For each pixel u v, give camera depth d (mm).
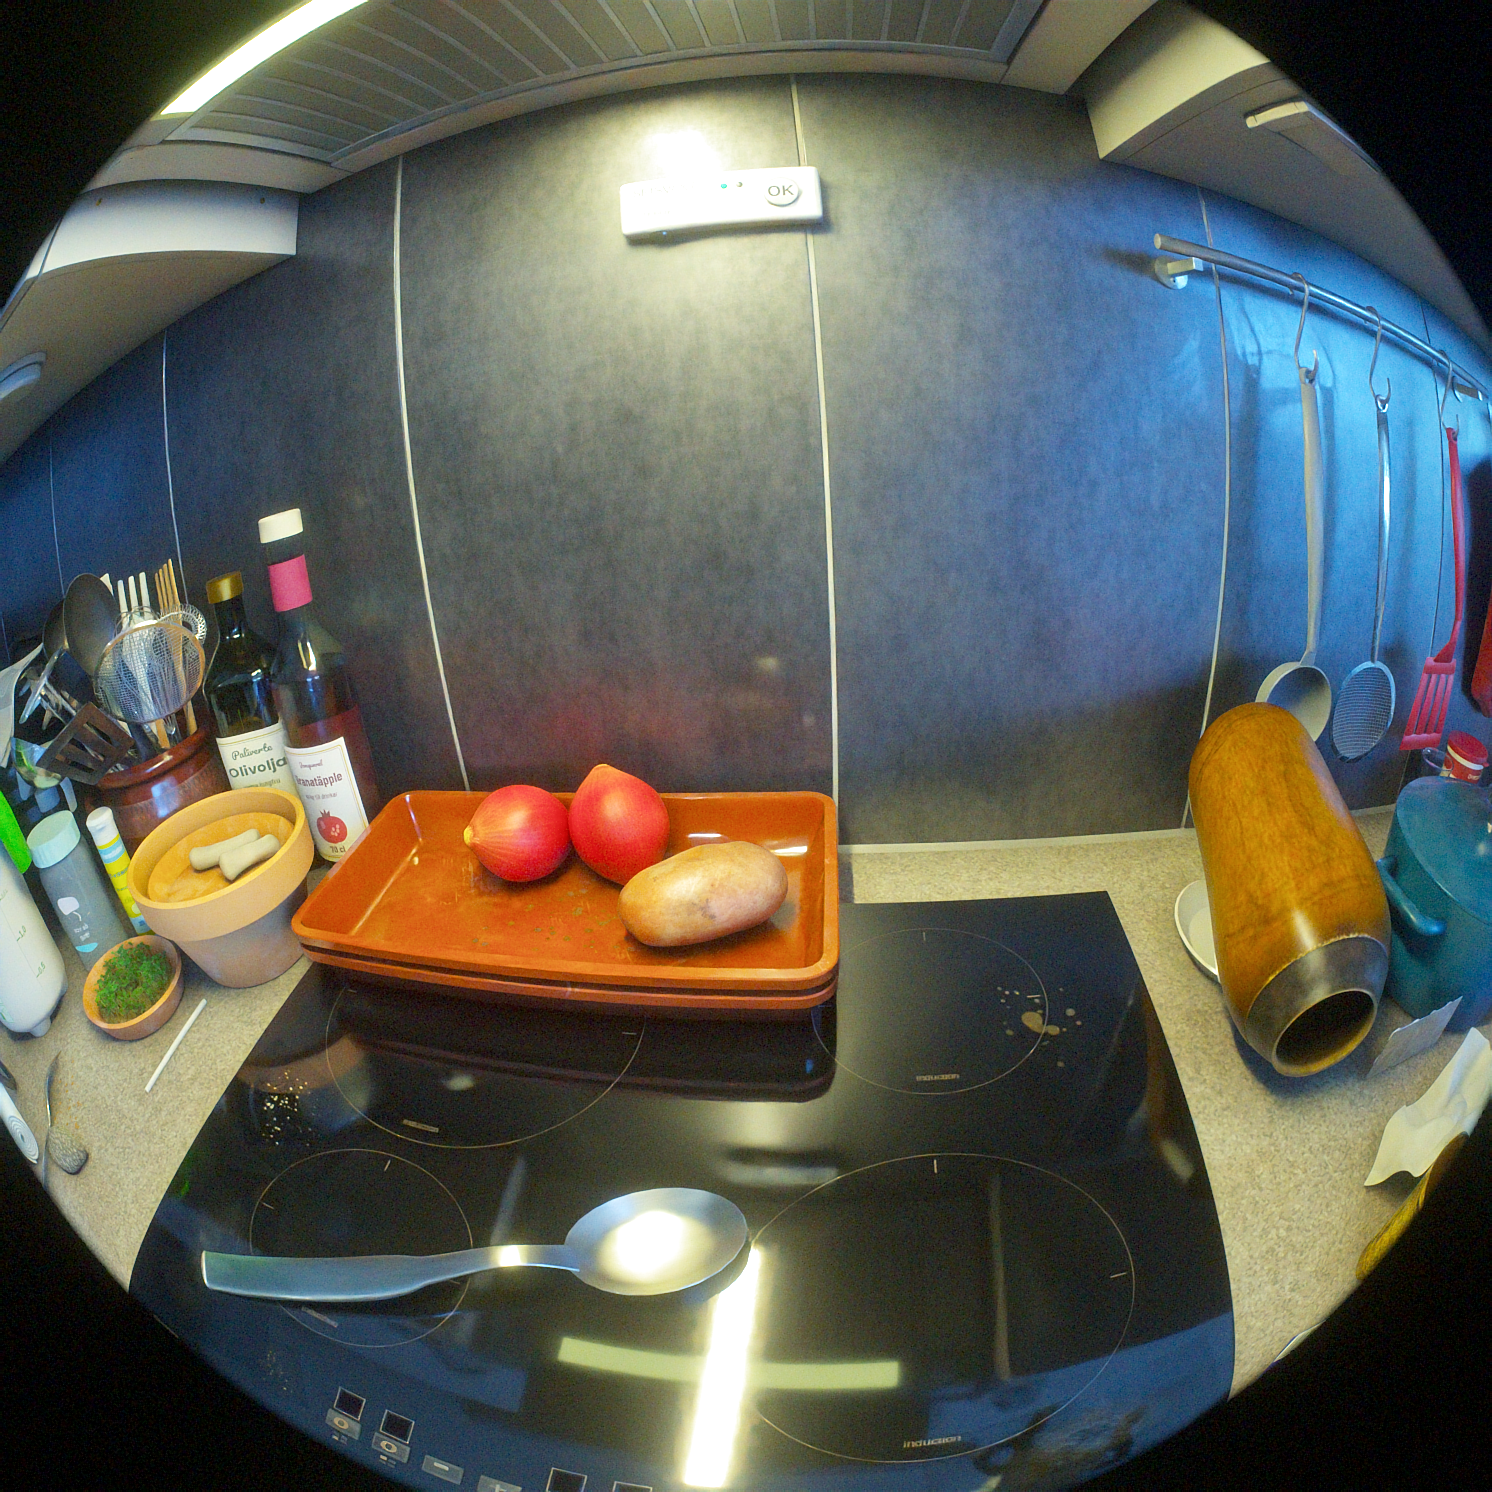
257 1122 321
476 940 475
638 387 470
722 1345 225
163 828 468
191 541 548
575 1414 182
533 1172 320
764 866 460
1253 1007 287
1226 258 329
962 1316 225
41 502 545
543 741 587
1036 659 516
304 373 478
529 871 511
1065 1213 268
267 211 374
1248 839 350
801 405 465
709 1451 166
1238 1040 344
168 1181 254
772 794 559
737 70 350
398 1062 388
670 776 586
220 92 159
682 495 498
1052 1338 200
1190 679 505
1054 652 512
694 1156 333
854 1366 209
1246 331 388
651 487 498
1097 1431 131
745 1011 408
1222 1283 190
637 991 396
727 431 477
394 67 246
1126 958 430
